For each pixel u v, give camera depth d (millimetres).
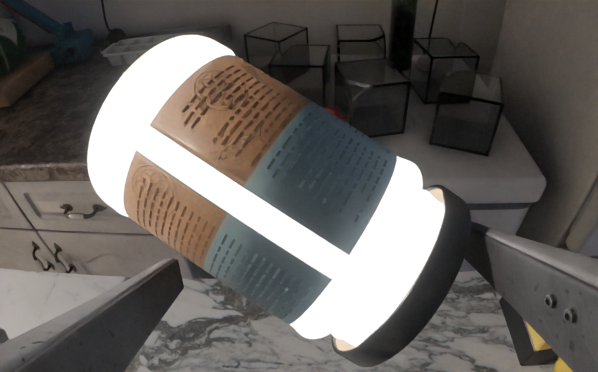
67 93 717
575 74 570
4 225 669
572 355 53
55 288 355
